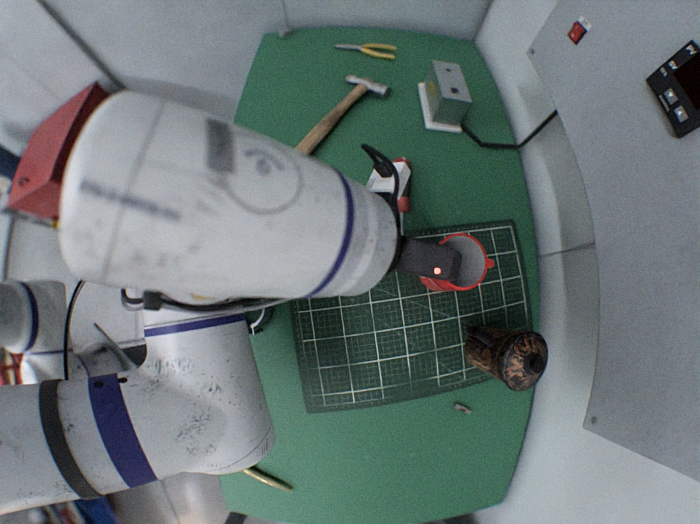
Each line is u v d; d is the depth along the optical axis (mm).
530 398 363
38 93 329
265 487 348
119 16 278
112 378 122
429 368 379
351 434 367
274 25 512
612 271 176
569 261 325
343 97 464
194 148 78
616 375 144
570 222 319
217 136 87
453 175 432
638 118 100
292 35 509
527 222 415
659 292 104
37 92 319
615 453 126
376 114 455
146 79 605
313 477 353
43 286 287
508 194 425
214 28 479
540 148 375
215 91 770
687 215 65
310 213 118
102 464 70
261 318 361
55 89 385
